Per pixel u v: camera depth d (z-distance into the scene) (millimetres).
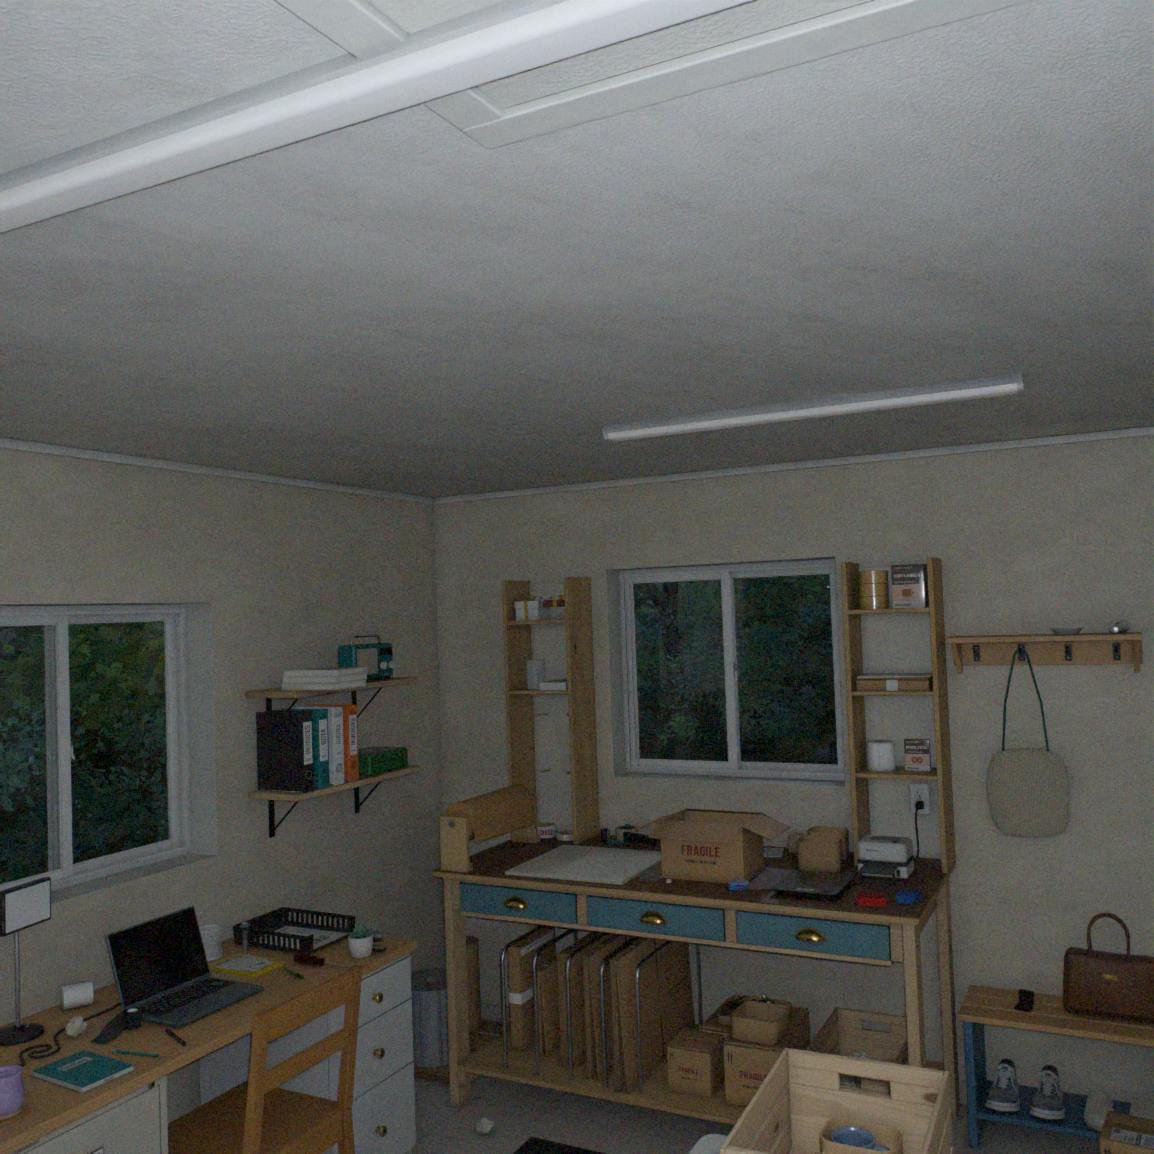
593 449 3737
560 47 998
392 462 3875
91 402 2673
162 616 3794
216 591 3819
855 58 1120
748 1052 3620
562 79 1134
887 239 1682
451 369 2457
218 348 2197
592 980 3885
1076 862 3755
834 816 4152
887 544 4074
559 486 4720
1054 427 3615
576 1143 3728
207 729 3795
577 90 1155
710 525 4408
